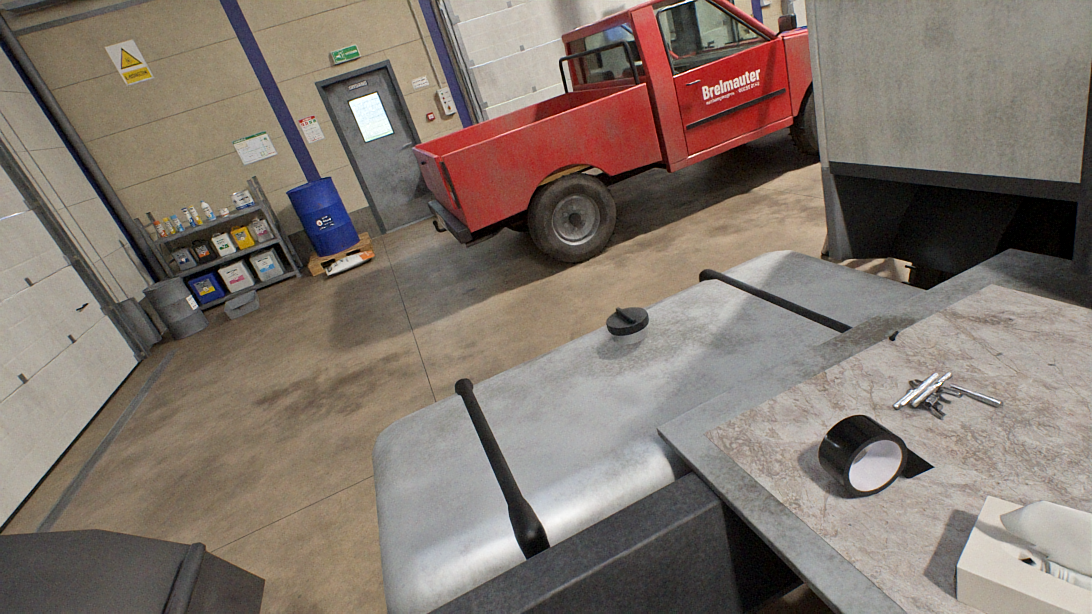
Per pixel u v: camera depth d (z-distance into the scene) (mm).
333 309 5624
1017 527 560
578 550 834
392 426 1360
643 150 4561
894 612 610
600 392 1219
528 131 4201
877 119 1438
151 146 6891
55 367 4614
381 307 5238
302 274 7378
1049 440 741
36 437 4101
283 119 7272
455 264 5764
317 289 6494
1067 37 1012
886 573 649
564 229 4634
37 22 6207
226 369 4977
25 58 6165
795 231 4023
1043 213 1641
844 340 1062
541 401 1256
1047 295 1005
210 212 6888
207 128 7027
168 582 1269
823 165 1669
